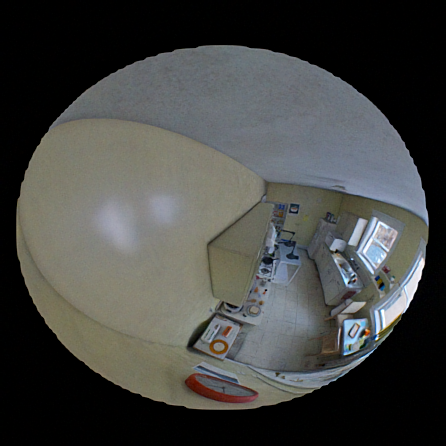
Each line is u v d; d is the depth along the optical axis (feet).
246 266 1.873
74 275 0.327
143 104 0.275
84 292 0.369
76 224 0.372
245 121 0.678
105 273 0.588
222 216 2.456
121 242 0.730
